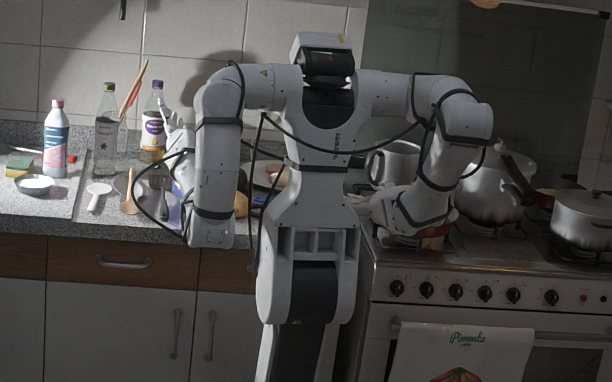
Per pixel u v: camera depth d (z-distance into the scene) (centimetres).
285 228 234.9
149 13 307.7
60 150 289.6
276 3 310.9
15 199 273.9
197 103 222.5
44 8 303.6
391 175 304.3
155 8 307.4
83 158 308.0
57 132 287.4
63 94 313.4
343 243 233.3
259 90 221.7
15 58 307.9
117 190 283.8
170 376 287.0
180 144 249.4
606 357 289.9
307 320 236.9
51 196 279.0
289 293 232.0
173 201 286.6
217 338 284.4
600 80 330.9
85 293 275.4
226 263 276.8
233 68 222.2
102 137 294.4
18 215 262.7
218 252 275.4
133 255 273.1
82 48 309.1
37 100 313.2
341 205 232.7
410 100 231.0
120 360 283.6
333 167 229.7
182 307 280.0
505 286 278.7
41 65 309.5
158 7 307.4
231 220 222.2
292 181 234.0
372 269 274.8
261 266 240.2
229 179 218.8
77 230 265.7
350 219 234.1
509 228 306.3
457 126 203.5
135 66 312.9
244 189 300.5
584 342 287.2
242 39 313.7
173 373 286.8
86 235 266.5
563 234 287.1
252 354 287.4
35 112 314.4
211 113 218.6
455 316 279.6
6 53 307.0
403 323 272.3
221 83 218.9
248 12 310.9
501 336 275.7
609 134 337.6
